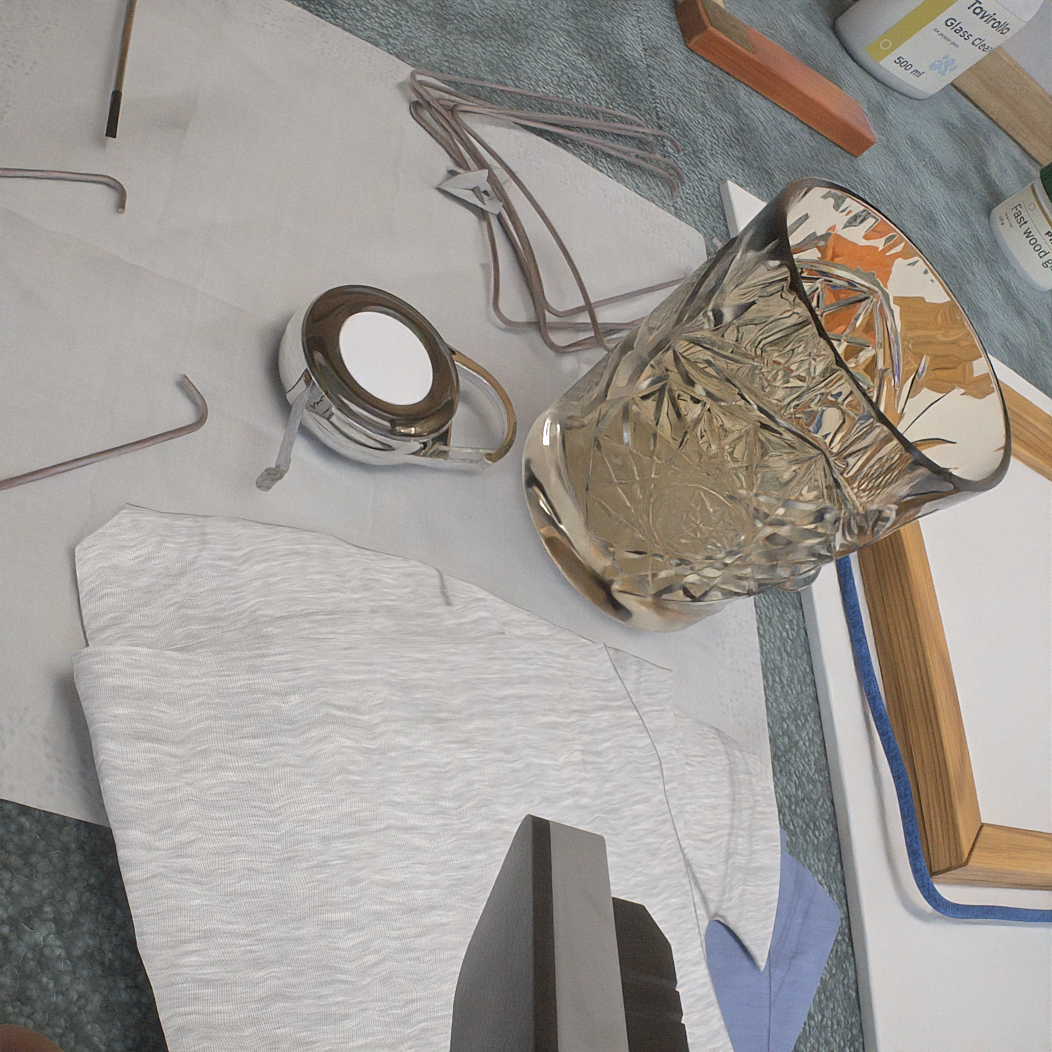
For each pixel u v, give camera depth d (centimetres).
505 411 31.0
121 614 22.3
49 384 23.7
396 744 22.5
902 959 32.6
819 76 58.4
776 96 55.8
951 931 34.7
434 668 24.4
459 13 41.4
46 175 25.7
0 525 21.7
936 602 38.6
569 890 8.9
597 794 25.3
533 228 37.5
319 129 33.0
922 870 33.1
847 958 32.0
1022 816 40.5
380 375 27.8
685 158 47.1
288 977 19.2
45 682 21.0
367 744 22.1
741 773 29.9
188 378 25.8
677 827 26.7
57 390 23.8
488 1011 8.7
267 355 28.1
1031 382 62.7
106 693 19.9
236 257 28.7
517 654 26.0
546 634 28.4
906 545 38.9
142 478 24.3
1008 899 37.6
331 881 20.4
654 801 26.4
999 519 49.9
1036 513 53.1
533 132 40.6
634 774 26.4
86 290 25.3
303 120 32.8
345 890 20.4
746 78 54.6
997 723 42.0
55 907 19.3
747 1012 26.3
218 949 18.9
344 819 21.0
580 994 7.7
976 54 69.4
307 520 26.7
